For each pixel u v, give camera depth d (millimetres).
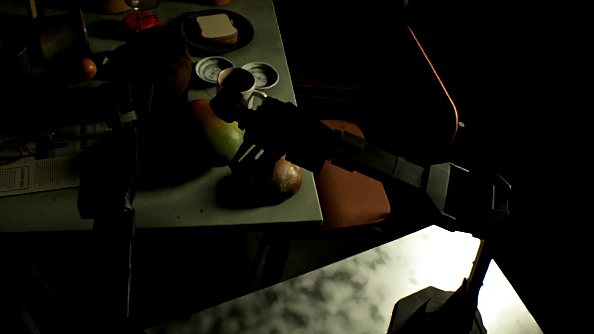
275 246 1121
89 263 1648
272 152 826
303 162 710
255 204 998
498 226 707
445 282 1111
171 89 1013
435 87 1197
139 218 938
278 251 1140
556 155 2276
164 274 1671
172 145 772
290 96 1204
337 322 1016
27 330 1292
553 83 2255
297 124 714
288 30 1854
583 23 2025
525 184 2186
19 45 1094
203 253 1743
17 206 909
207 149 957
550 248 1983
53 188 942
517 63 2495
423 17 2893
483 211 686
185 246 1749
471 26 2936
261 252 1354
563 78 2187
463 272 1134
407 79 1308
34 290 1554
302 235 1338
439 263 1140
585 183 2105
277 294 1035
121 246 561
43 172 961
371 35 2258
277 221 982
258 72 1227
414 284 1097
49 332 1479
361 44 2283
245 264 1742
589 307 1829
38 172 959
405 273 1111
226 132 965
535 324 1074
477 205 700
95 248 553
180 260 1712
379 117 2300
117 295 524
